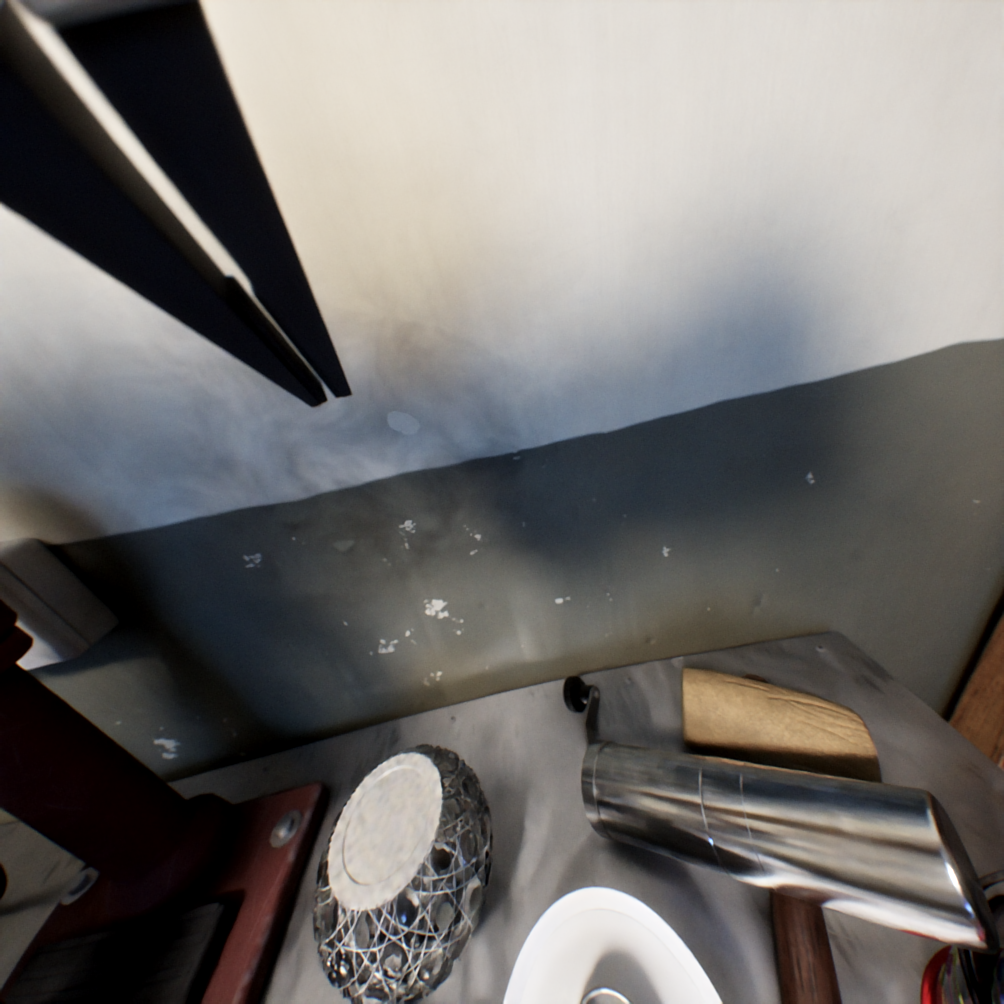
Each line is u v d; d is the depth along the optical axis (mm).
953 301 248
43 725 217
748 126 199
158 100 54
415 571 306
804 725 248
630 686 347
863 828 168
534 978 184
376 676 358
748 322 240
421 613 328
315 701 364
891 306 245
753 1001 203
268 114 181
